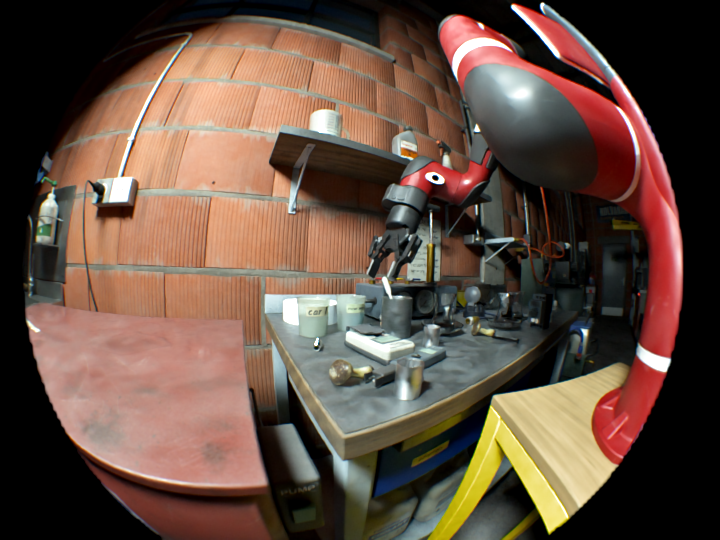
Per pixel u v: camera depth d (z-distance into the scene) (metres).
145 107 0.445
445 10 1.638
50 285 0.271
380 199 0.917
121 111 0.399
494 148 0.177
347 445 0.166
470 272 1.200
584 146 0.103
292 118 0.738
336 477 0.223
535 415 0.170
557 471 0.077
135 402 0.112
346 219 0.849
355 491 0.205
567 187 0.148
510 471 0.679
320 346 0.386
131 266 0.506
